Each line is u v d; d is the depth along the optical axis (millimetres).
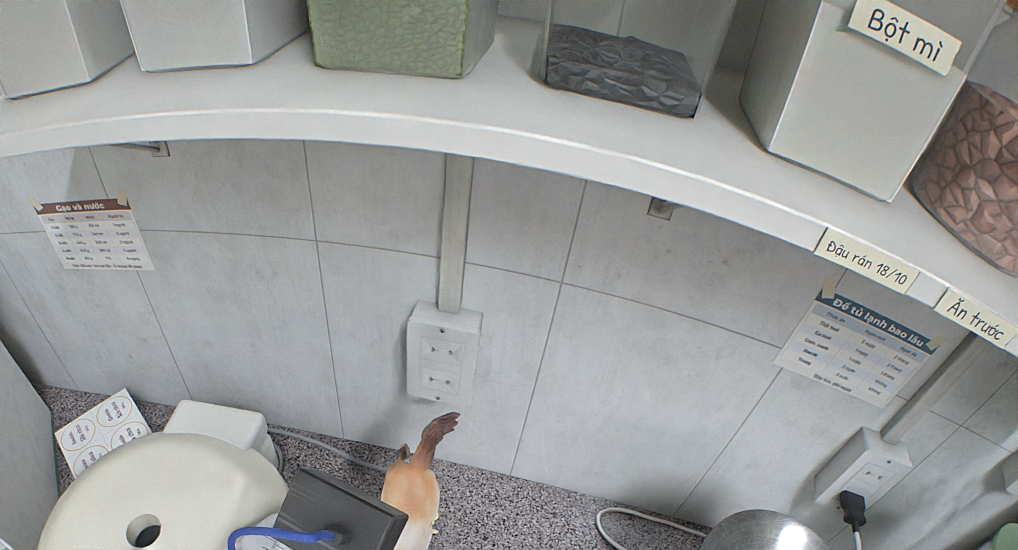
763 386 561
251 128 242
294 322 689
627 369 612
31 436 791
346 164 472
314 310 662
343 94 236
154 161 498
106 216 577
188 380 853
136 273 660
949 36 118
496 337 629
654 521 827
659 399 636
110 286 691
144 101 248
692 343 548
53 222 594
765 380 553
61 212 577
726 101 256
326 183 496
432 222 513
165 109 240
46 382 954
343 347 710
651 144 218
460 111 225
